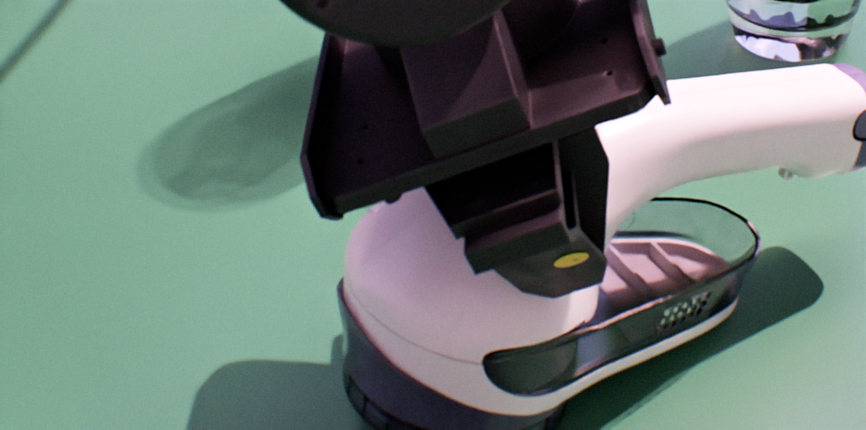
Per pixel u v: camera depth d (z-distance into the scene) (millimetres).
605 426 392
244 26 609
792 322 427
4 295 452
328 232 476
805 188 488
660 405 398
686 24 596
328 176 318
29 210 494
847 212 475
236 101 554
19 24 618
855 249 457
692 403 398
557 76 318
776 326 426
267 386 411
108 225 484
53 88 568
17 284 457
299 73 571
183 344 428
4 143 533
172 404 406
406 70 308
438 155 306
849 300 435
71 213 491
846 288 440
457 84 304
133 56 589
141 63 584
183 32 606
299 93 557
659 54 315
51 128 541
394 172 309
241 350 425
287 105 550
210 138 531
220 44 596
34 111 553
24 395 411
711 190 489
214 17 618
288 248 469
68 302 448
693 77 557
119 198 498
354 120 336
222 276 457
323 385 410
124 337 432
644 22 314
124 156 522
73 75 577
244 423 398
